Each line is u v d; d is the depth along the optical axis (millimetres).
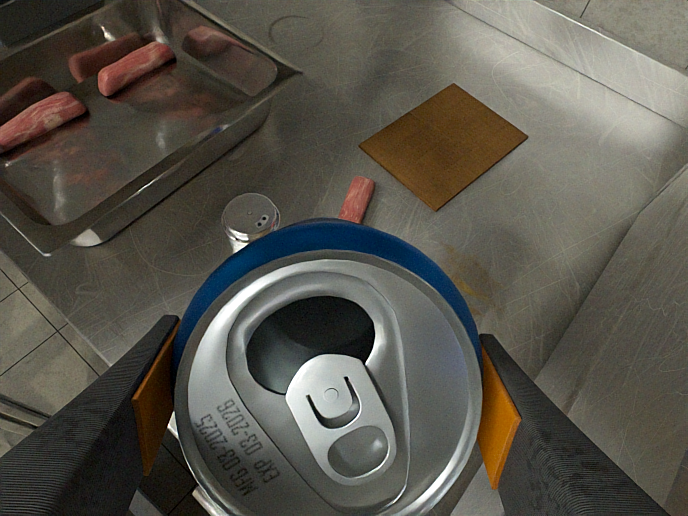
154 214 492
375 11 703
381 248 88
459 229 510
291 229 90
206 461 84
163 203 500
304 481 85
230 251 439
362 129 577
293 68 528
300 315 192
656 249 346
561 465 71
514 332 453
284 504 85
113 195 423
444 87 627
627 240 463
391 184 536
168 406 94
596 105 630
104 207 416
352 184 510
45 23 605
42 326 1334
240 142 552
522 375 91
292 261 81
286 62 532
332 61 638
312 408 85
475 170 550
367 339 185
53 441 66
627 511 64
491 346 100
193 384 83
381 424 83
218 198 509
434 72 641
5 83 519
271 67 536
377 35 674
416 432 86
